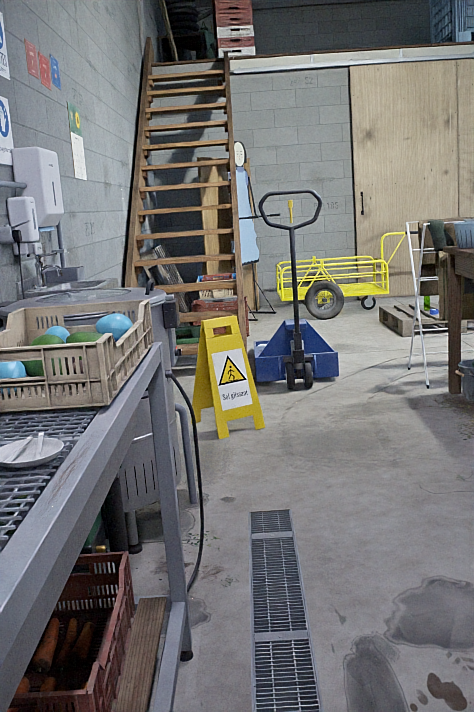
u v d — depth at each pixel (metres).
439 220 3.908
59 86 3.715
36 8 3.357
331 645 1.787
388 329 6.006
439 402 3.809
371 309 7.143
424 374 4.424
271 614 1.963
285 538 2.393
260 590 2.078
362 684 1.629
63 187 3.688
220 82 7.098
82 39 4.377
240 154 6.888
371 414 3.690
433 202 7.553
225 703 1.600
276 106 7.433
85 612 1.647
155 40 8.659
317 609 1.954
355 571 2.141
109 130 5.130
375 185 7.516
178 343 5.325
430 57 7.206
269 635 1.852
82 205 4.106
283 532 2.437
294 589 2.077
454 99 7.310
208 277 6.876
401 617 1.884
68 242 3.722
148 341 1.517
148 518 2.625
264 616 1.946
